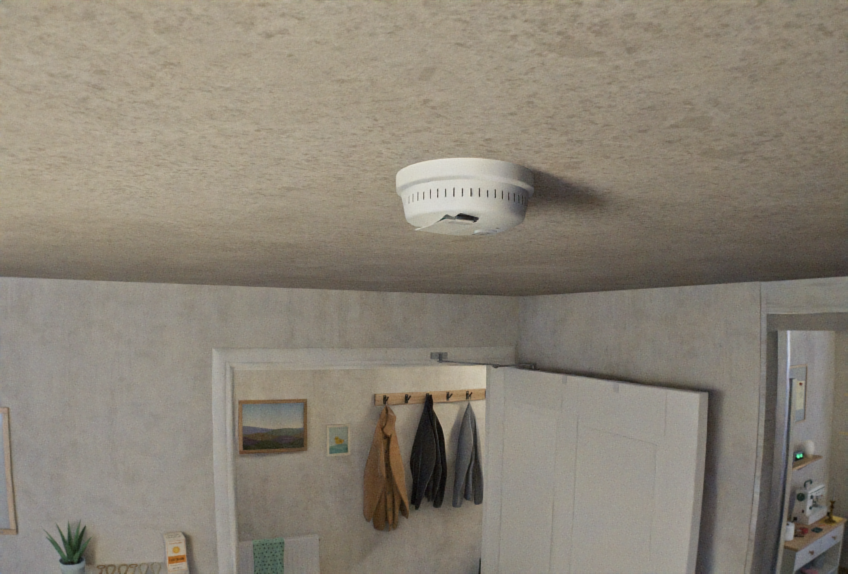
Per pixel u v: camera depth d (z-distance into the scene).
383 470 3.542
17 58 0.191
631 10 0.171
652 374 1.669
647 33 0.186
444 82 0.241
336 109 0.275
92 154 0.333
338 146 0.337
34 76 0.210
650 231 0.626
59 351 1.585
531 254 0.878
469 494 3.857
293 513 3.402
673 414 1.349
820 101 0.225
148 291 1.725
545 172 0.389
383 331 2.089
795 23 0.163
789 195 0.412
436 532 3.844
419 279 1.455
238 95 0.252
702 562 1.414
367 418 3.664
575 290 1.869
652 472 1.401
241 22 0.184
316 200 0.495
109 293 1.667
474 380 4.040
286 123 0.294
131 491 1.656
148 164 0.364
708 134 0.288
